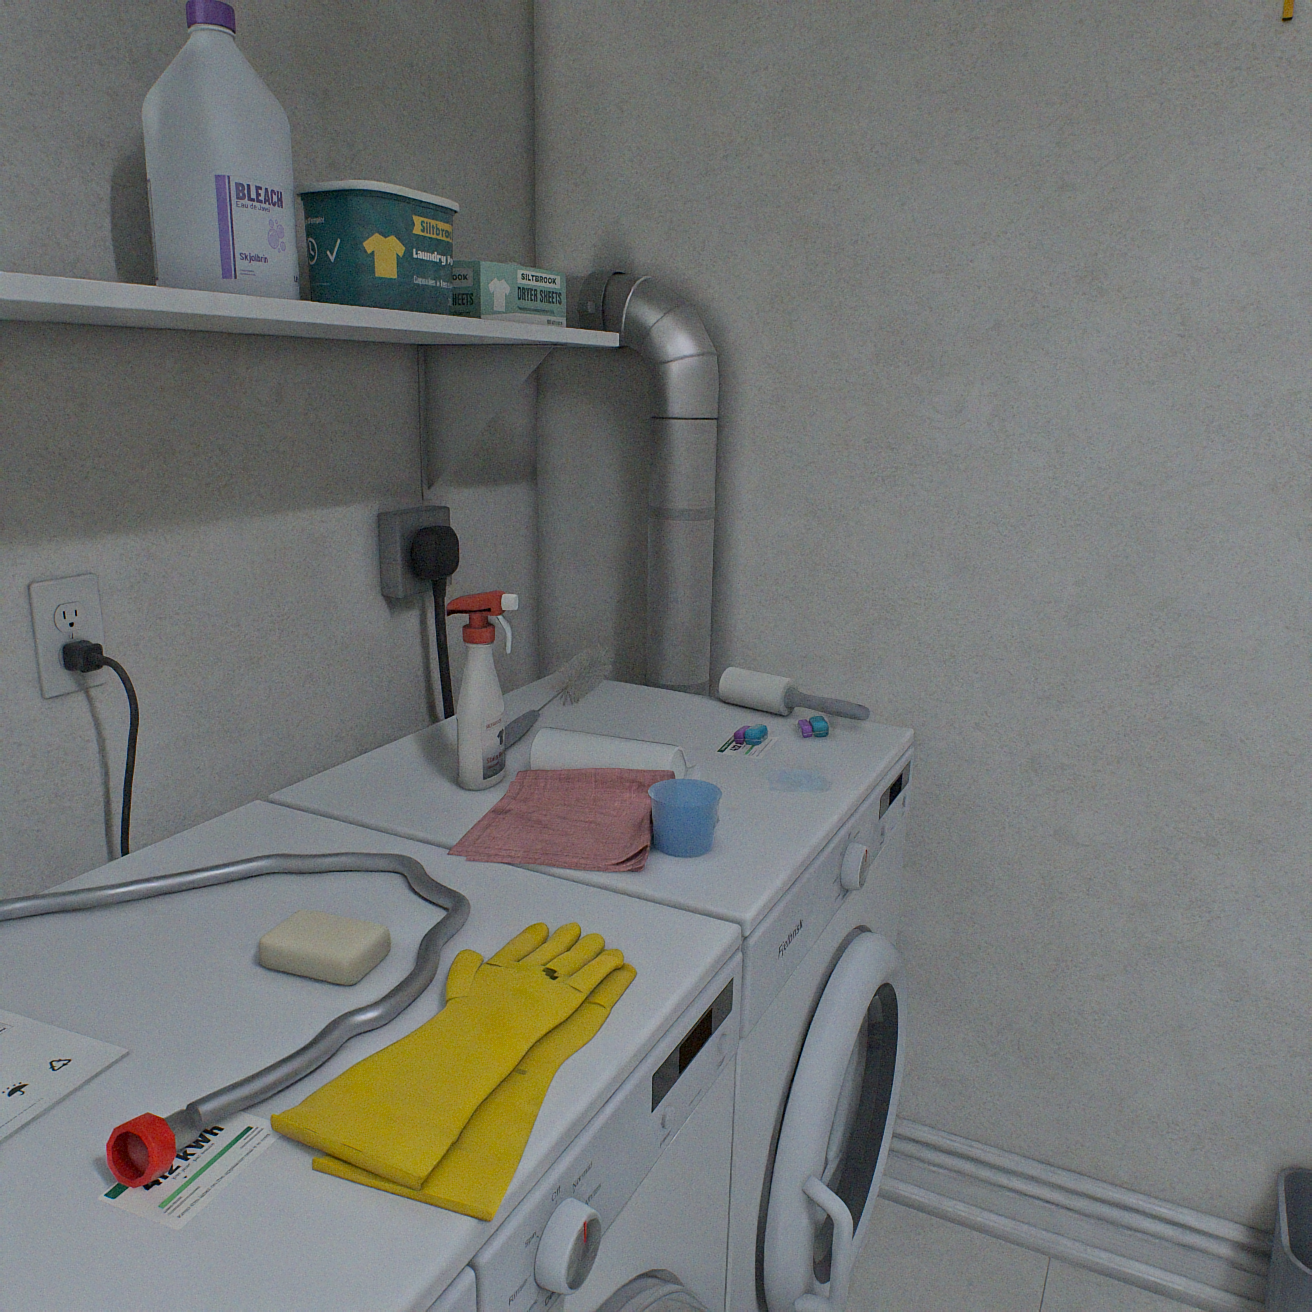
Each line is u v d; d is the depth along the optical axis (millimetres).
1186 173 1269
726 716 1464
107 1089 674
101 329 1046
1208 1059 1478
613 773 1139
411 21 1375
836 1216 1037
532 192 1661
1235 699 1367
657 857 1024
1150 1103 1529
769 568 1623
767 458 1587
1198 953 1454
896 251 1440
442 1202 582
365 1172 602
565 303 1409
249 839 1046
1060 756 1484
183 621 1179
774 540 1610
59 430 1021
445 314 1208
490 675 1174
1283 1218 1335
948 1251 1631
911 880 1625
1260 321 1267
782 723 1439
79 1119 646
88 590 1065
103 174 1027
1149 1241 1555
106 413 1063
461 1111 638
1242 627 1345
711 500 1571
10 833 1029
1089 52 1287
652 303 1504
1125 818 1461
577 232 1650
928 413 1467
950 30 1352
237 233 957
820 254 1487
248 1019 752
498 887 957
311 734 1381
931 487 1486
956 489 1471
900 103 1398
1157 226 1294
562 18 1586
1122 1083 1541
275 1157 619
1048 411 1396
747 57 1475
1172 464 1343
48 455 1015
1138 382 1340
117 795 1131
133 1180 586
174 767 1193
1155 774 1431
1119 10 1264
